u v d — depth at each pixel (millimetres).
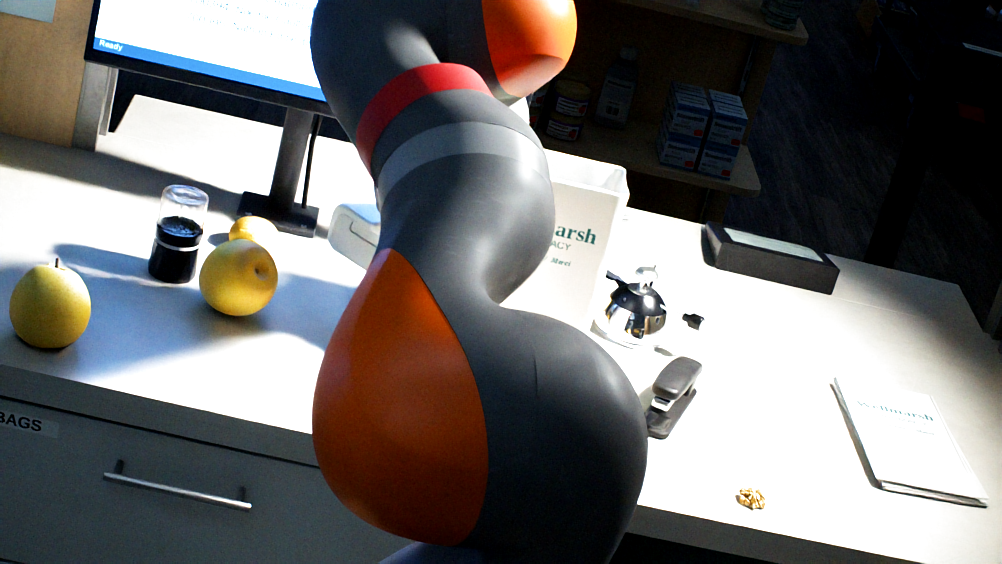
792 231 5563
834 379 2360
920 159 3849
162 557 2013
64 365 1946
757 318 2499
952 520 2112
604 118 4447
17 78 2418
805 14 8003
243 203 2411
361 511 1324
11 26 2391
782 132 6412
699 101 4235
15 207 2256
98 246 2216
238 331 2110
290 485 1977
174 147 2544
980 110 6608
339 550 2008
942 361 2520
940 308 2694
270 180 2521
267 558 2012
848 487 2125
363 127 1535
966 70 6929
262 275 2114
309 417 1975
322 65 1588
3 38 2397
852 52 7624
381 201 1496
